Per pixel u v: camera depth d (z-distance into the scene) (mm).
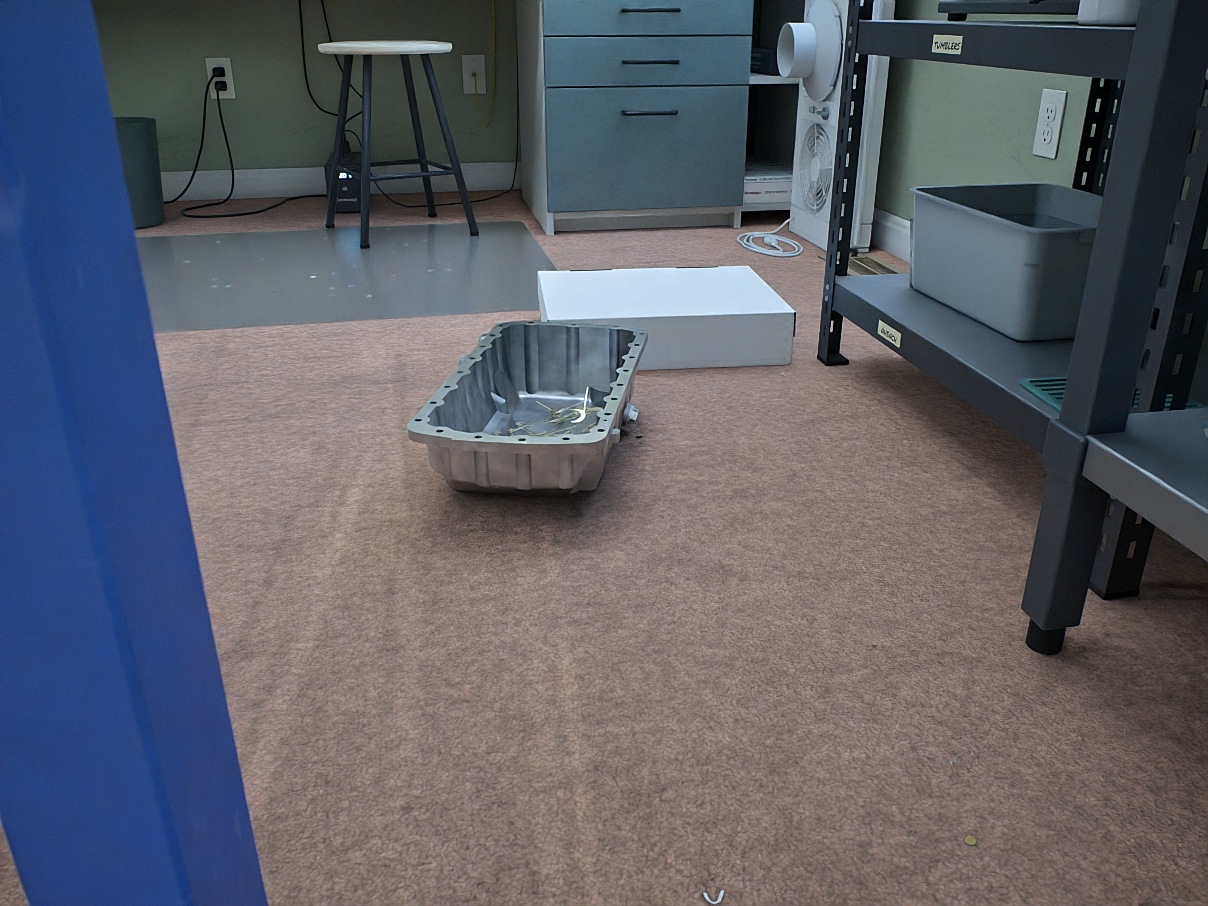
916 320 1378
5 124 137
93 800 186
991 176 1958
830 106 2301
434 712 828
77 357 156
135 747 181
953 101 2073
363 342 1744
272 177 3070
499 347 1403
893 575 1028
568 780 755
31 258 144
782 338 1615
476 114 3120
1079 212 1463
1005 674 874
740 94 2494
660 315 1581
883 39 1348
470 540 1095
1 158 138
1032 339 1284
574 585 1010
